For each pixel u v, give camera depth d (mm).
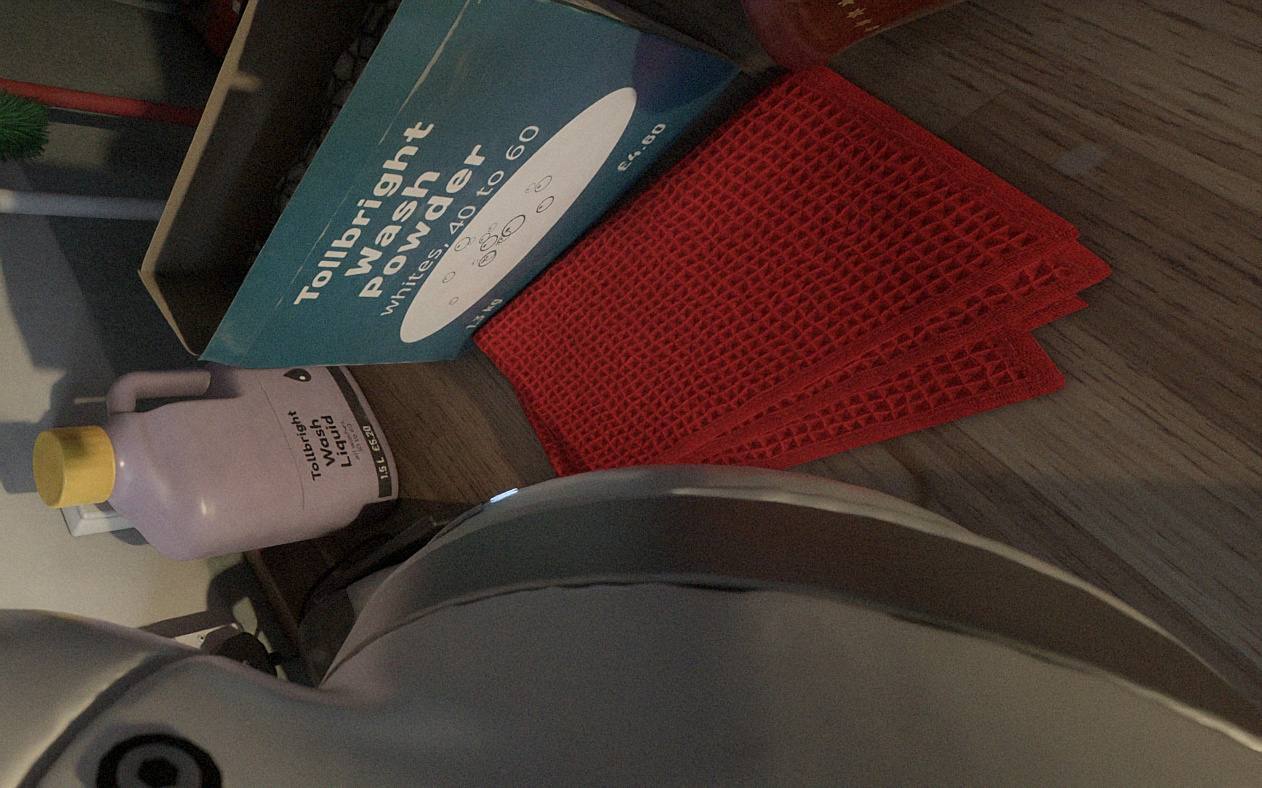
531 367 401
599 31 262
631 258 349
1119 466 236
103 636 61
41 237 776
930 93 263
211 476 434
